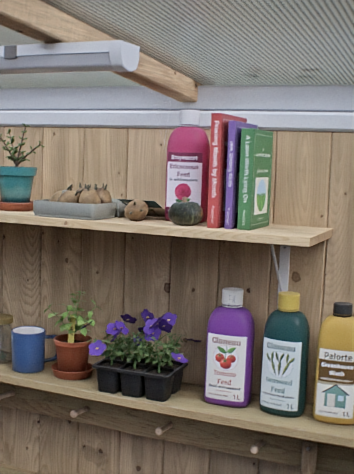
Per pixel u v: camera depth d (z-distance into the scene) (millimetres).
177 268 1705
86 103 1803
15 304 1905
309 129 1547
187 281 1698
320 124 1533
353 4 995
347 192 1528
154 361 1582
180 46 1335
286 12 1062
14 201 1703
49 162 1825
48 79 1784
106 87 1778
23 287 1889
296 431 1429
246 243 1629
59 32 1123
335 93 1551
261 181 1480
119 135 1737
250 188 1422
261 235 1374
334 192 1539
